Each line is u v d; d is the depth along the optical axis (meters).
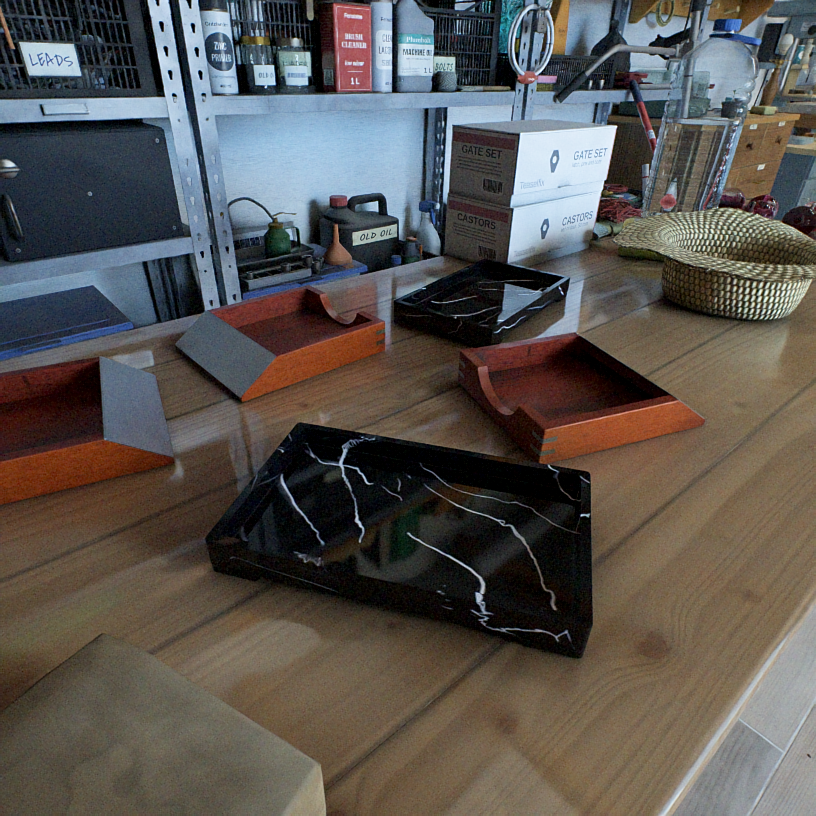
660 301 0.853
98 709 0.233
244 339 0.617
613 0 2.302
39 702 0.235
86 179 1.051
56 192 1.029
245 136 1.580
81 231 1.081
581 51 2.307
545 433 0.476
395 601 0.349
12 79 0.935
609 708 0.310
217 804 0.204
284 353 0.586
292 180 1.726
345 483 0.444
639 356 0.689
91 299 1.342
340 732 0.296
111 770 0.213
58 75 0.972
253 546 0.364
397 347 0.696
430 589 0.337
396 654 0.336
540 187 0.916
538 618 0.323
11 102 0.929
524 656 0.336
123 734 0.225
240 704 0.308
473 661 0.333
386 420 0.554
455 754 0.288
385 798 0.270
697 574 0.394
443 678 0.323
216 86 1.132
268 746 0.222
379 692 0.315
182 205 1.548
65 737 0.223
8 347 1.114
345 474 0.454
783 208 3.155
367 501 0.426
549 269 0.975
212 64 1.112
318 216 1.837
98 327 1.205
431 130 1.959
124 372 0.570
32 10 0.930
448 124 2.023
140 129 1.084
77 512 0.433
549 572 0.371
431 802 0.269
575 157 0.940
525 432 0.503
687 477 0.487
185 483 0.466
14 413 0.528
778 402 0.600
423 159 2.016
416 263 0.988
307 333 0.696
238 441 0.518
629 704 0.312
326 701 0.310
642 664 0.333
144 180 1.115
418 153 1.991
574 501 0.432
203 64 1.086
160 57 1.035
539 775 0.280
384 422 0.551
